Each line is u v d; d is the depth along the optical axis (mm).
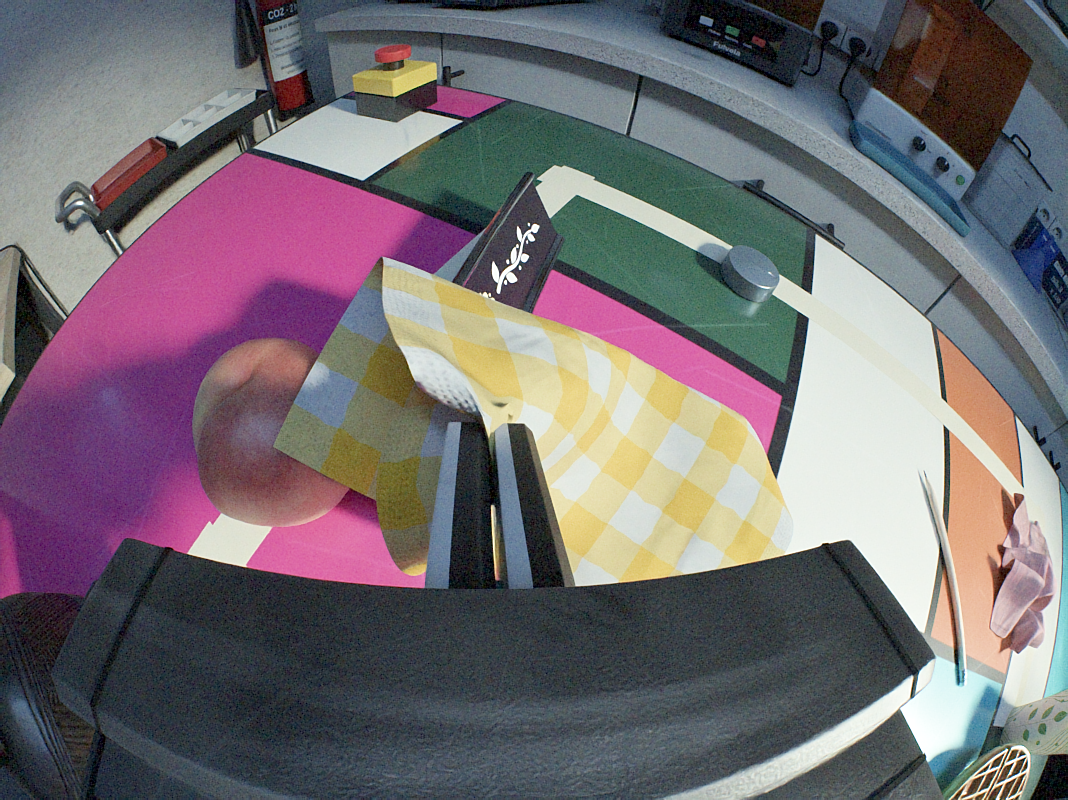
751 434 198
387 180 311
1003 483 215
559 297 257
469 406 91
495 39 456
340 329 154
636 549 185
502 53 489
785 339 261
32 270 372
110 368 202
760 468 192
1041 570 129
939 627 156
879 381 253
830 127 361
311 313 237
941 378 268
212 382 131
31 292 393
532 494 70
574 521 188
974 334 346
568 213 301
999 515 198
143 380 201
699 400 198
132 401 193
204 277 249
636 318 254
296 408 132
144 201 657
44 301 443
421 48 535
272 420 126
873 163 328
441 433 118
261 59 703
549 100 524
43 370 189
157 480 172
